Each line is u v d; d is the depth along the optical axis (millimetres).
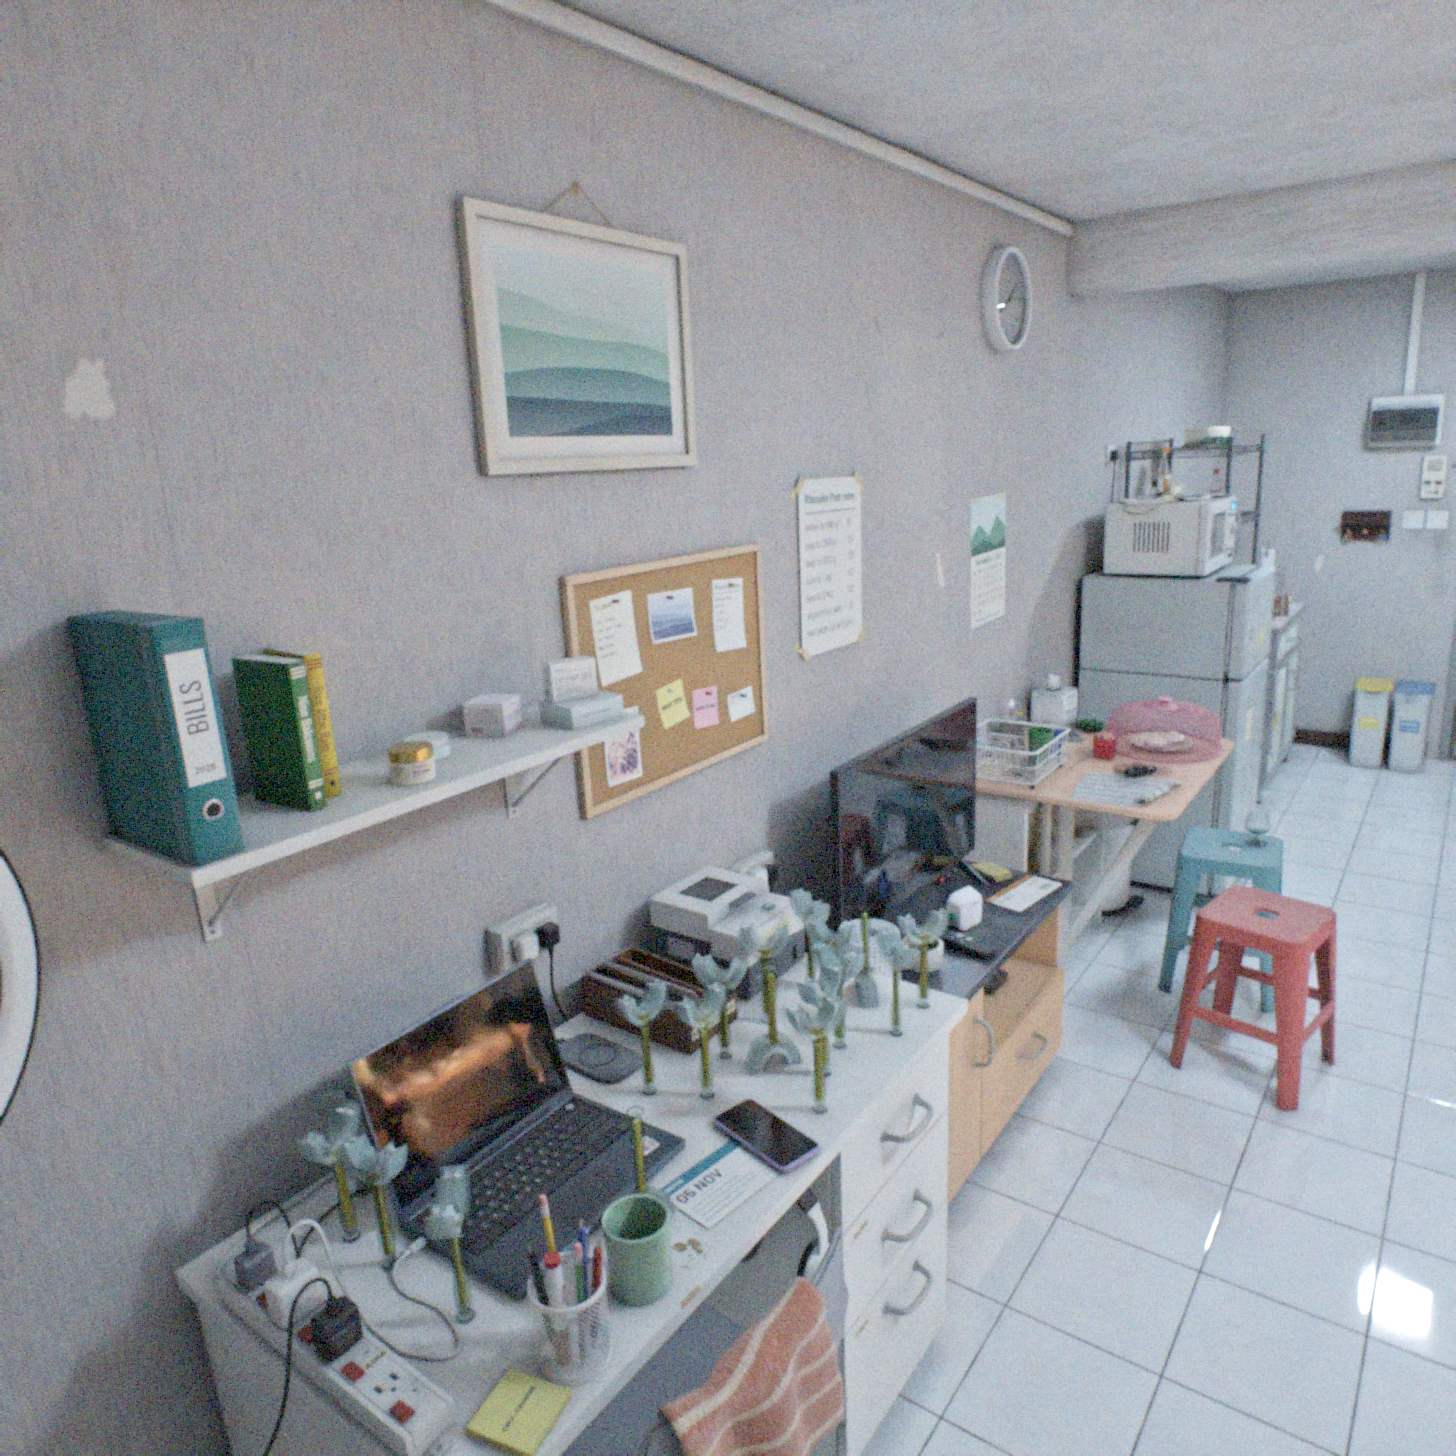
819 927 1704
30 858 1095
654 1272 1148
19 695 1069
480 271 1457
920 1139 1736
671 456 1837
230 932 1288
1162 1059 2820
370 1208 1333
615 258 1682
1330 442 5138
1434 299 4752
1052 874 3189
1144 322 4114
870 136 2293
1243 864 2975
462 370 1477
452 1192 1129
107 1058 1183
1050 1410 1812
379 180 1336
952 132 2297
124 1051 1197
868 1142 1570
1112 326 3796
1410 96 2172
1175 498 3601
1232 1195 2301
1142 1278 2088
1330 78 2040
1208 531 3466
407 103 1355
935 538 2787
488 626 1570
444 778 1299
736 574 2052
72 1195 1167
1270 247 3013
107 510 1118
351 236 1313
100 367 1096
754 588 2107
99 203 1076
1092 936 3538
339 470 1338
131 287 1111
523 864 1685
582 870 1802
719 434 1975
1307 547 5309
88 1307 1194
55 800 1109
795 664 2287
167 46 1110
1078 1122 2580
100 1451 1223
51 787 1104
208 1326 1248
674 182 1792
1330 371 5066
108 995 1176
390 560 1416
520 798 1627
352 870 1423
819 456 2271
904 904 2468
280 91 1217
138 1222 1232
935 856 2583
